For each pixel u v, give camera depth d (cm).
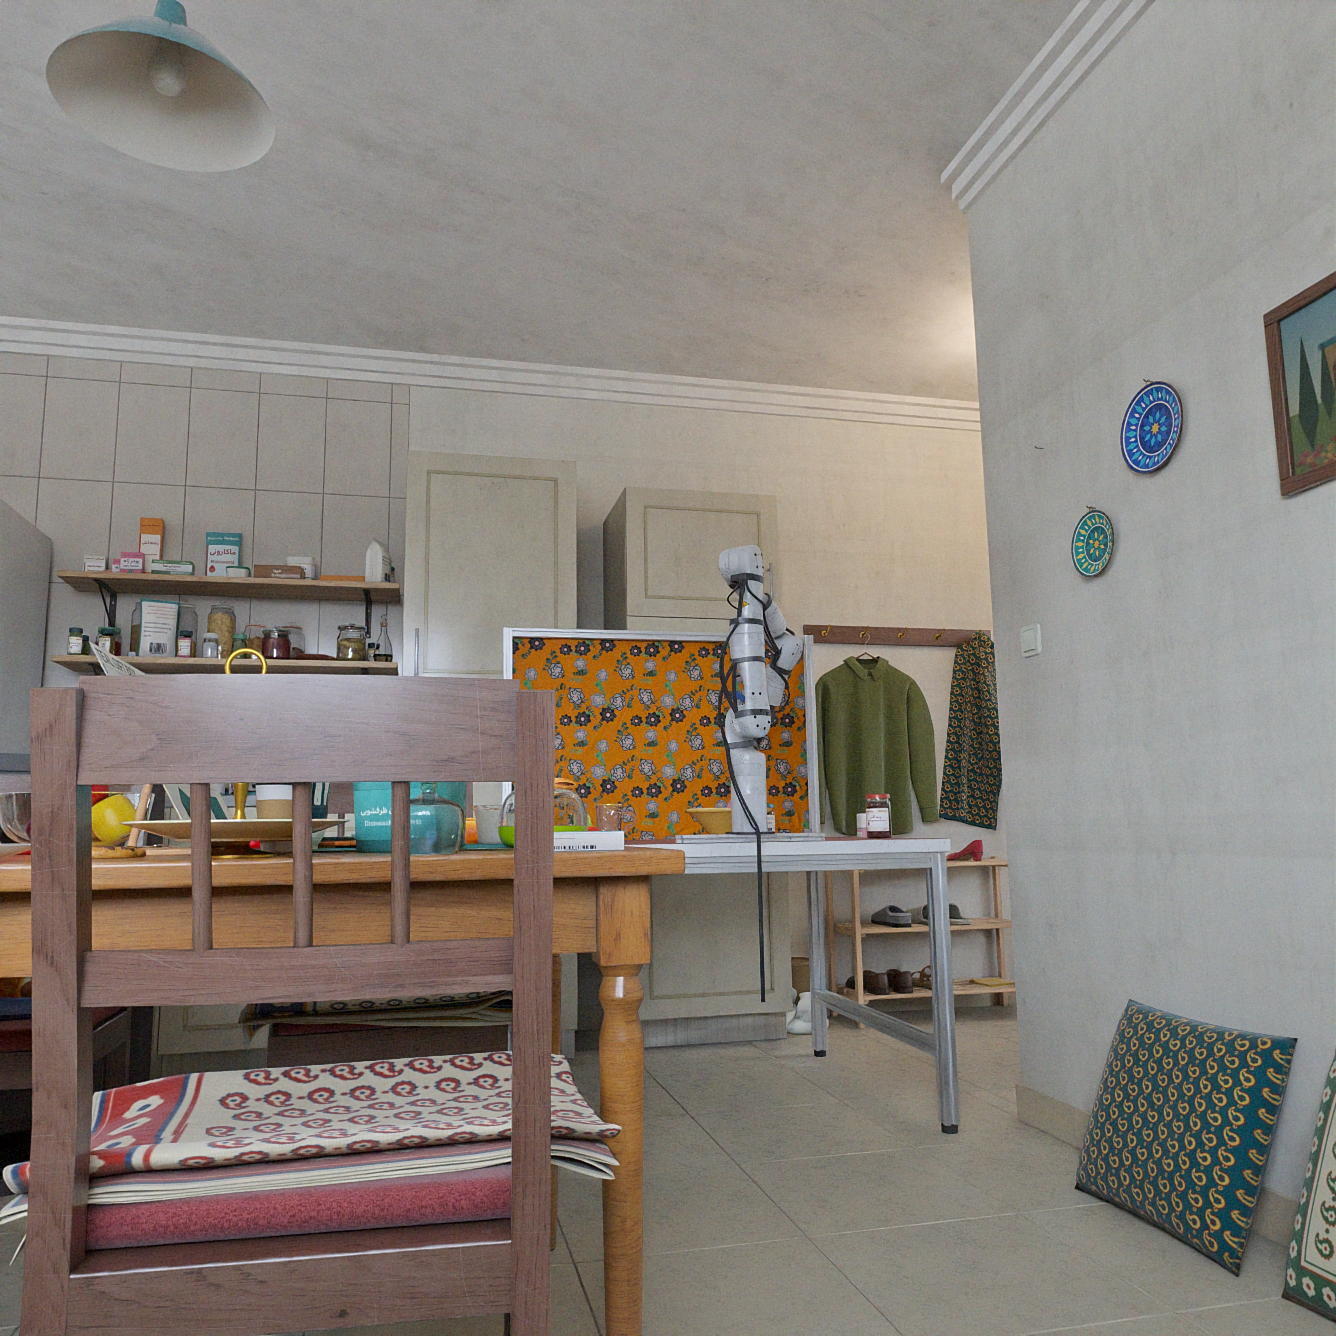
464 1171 97.6
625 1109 126.3
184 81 173.5
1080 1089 251.7
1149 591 231.4
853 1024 409.7
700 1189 226.1
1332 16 187.4
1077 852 254.7
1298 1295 166.2
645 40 257.4
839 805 437.2
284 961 87.7
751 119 286.8
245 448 409.9
